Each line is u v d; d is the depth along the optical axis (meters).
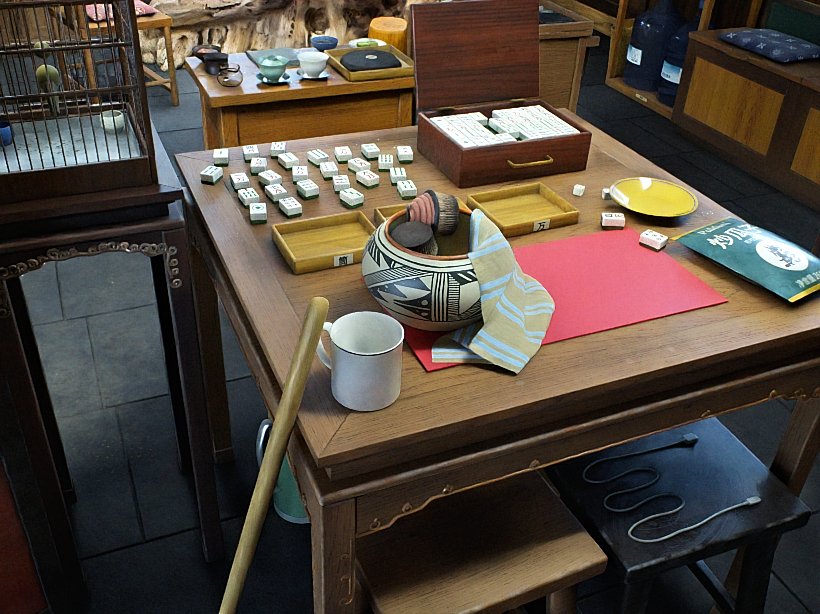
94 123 1.388
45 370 2.187
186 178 1.450
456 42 1.552
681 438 1.399
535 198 1.431
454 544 1.188
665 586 1.692
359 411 0.953
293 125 2.370
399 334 0.955
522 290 1.076
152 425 2.027
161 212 1.263
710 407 1.149
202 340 1.725
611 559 1.205
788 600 1.676
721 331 1.122
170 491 1.850
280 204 1.348
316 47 2.535
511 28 1.587
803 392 1.228
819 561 1.763
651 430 1.121
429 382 1.004
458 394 0.986
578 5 4.983
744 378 1.146
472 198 1.377
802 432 1.314
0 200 1.165
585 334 1.097
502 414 0.970
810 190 3.162
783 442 1.356
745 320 1.147
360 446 0.905
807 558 1.769
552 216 1.336
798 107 3.141
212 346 1.743
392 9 4.140
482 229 1.084
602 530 1.223
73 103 1.372
